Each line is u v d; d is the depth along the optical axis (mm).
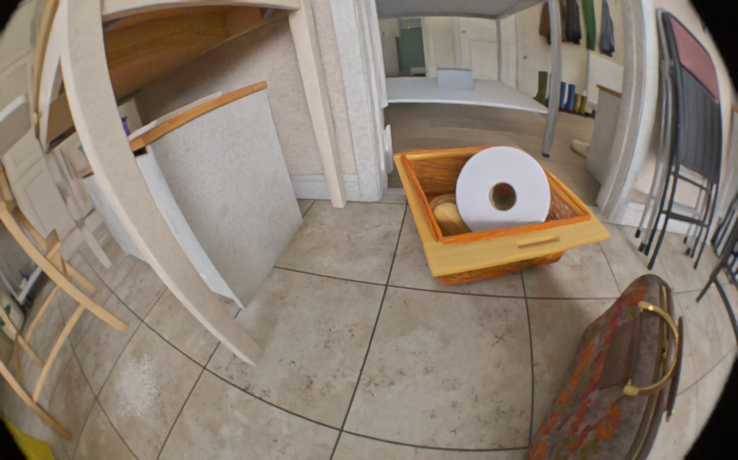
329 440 306
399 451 278
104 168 159
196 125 373
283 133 782
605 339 212
